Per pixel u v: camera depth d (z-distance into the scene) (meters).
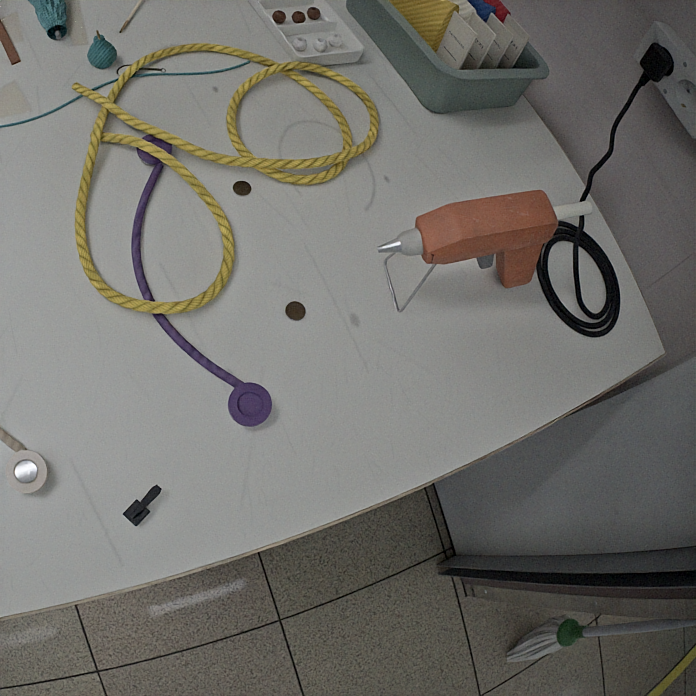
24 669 1.142
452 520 1.158
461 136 0.512
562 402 0.420
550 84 0.581
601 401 0.596
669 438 0.453
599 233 0.472
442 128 0.515
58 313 0.467
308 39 0.556
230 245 0.467
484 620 1.111
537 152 0.506
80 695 1.119
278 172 0.489
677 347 0.491
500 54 0.440
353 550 1.195
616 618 1.053
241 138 0.515
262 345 0.450
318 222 0.483
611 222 0.568
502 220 0.338
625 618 1.047
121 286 0.472
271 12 0.575
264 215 0.487
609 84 0.465
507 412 0.421
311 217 0.484
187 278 0.471
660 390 0.462
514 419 0.419
